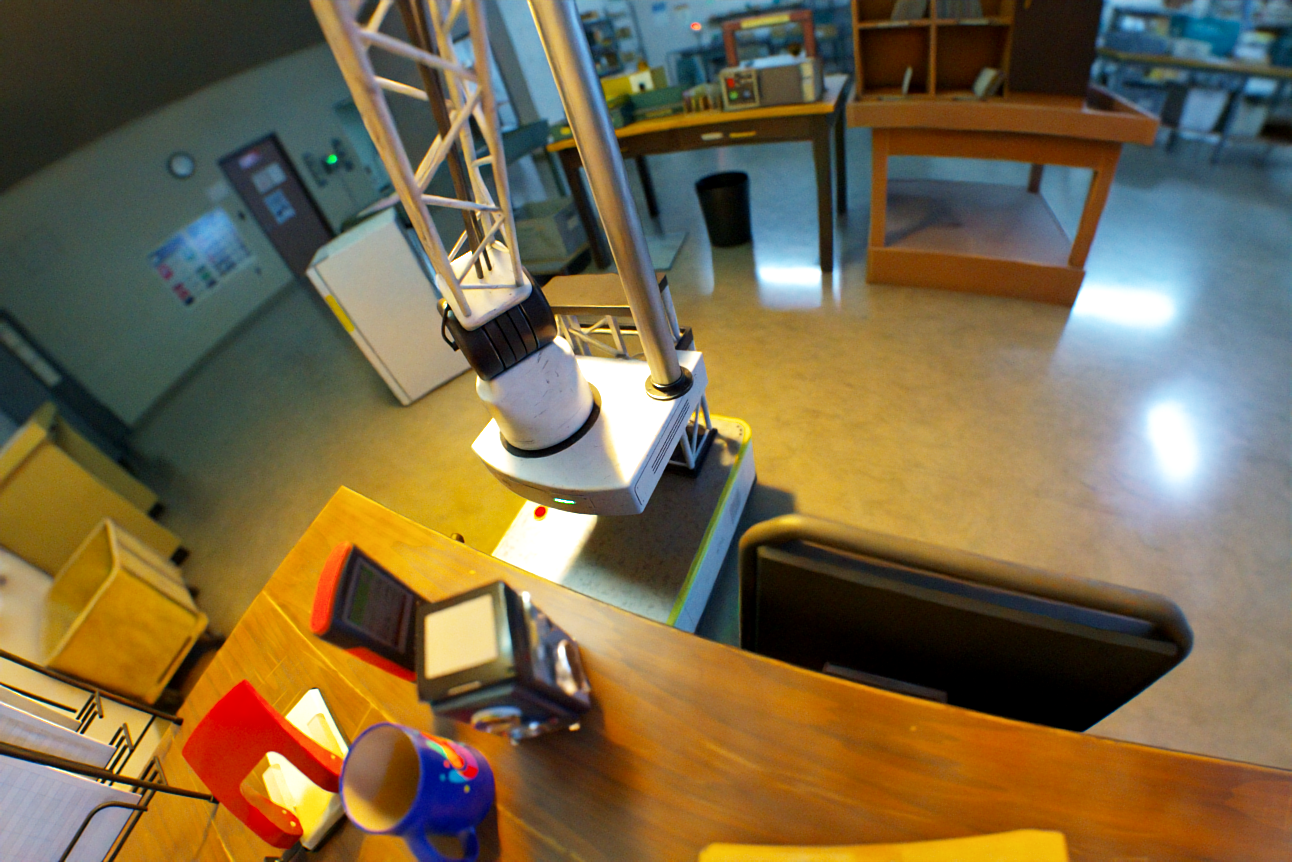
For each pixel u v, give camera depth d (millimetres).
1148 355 1248
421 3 225
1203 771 176
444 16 266
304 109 5085
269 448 2462
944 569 298
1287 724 485
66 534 1390
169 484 2671
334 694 413
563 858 276
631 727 338
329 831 303
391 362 2075
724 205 2301
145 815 330
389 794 292
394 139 270
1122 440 1088
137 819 267
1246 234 1506
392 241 1763
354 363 2877
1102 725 677
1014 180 2422
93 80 2059
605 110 479
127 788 791
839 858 208
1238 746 515
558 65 430
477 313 576
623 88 1928
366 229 1814
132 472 3186
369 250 1734
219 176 4380
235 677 452
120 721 1008
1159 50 1880
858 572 344
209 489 2385
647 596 942
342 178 5939
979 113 1179
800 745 297
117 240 3514
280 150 5026
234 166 4571
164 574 1427
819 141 1644
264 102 4562
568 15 390
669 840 272
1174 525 870
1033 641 281
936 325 1660
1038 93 1184
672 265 2517
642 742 328
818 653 436
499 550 1121
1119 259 1643
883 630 363
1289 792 139
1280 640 583
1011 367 1414
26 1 1023
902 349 1620
